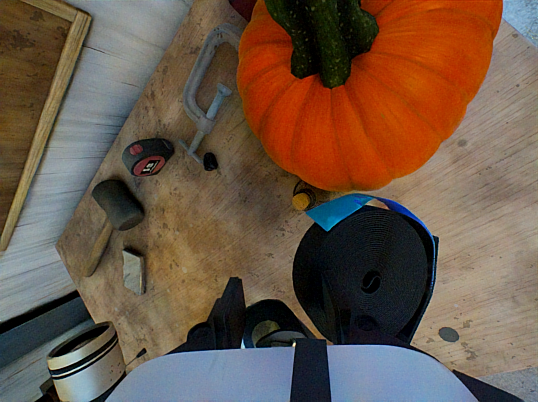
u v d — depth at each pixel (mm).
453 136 234
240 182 359
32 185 470
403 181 260
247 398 58
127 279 523
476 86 134
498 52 210
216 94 354
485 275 239
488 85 216
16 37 266
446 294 258
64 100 366
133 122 451
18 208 483
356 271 151
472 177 232
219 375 65
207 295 432
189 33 359
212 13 336
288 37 143
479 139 225
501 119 216
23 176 425
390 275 159
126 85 410
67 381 240
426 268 167
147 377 68
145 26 347
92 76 361
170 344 510
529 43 201
